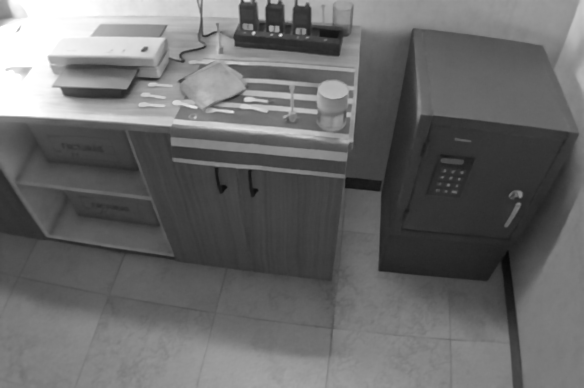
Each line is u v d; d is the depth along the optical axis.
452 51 1.395
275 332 1.718
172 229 1.635
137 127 1.234
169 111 1.249
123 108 1.265
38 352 1.658
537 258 1.533
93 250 1.968
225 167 1.336
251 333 1.718
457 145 1.271
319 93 1.108
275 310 1.777
